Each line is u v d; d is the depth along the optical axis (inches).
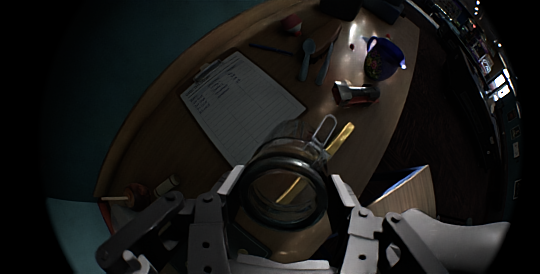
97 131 7.87
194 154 13.14
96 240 5.34
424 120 54.49
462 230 4.21
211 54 16.10
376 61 12.66
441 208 43.54
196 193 12.28
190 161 12.96
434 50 75.24
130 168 12.41
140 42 7.86
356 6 15.05
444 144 51.91
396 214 2.24
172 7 7.91
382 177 25.16
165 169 12.66
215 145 13.24
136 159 12.72
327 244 42.21
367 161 13.34
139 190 10.27
